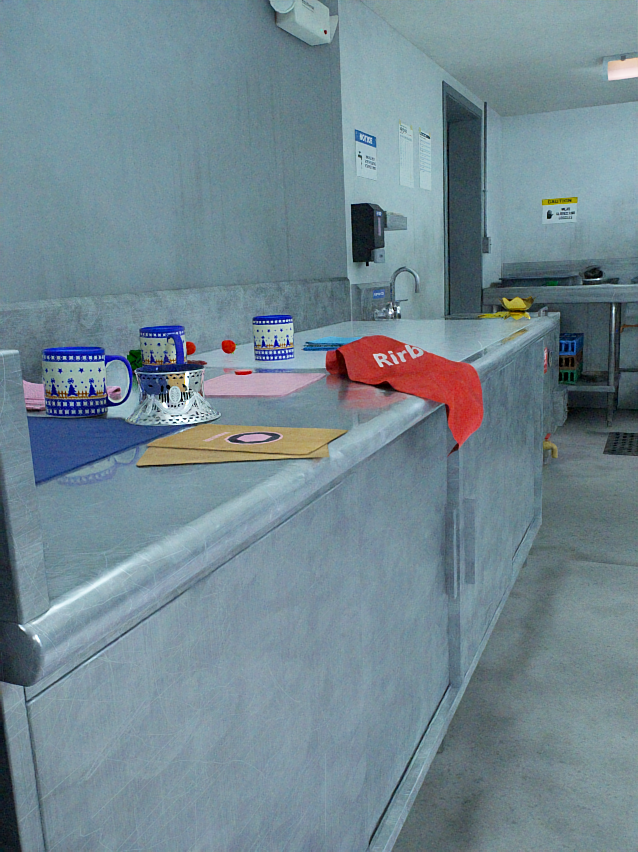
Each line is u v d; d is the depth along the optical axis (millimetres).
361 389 1297
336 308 2869
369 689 1238
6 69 1441
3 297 1458
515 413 2387
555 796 1631
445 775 1713
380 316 3206
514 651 2241
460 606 1692
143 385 1069
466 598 1753
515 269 5780
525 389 2544
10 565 461
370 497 1204
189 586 695
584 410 5691
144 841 652
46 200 1548
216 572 742
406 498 1378
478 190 5070
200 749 728
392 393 1243
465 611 1750
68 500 723
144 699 643
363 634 1201
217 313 2105
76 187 1624
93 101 1661
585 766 1723
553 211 5616
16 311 1451
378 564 1253
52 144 1556
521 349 2021
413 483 1414
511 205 5728
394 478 1310
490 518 1971
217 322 2107
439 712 1640
